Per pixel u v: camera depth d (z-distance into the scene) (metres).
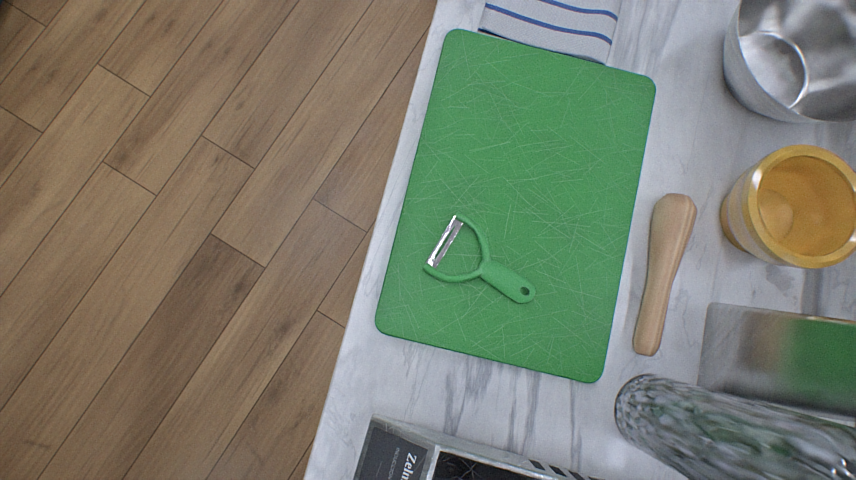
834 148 0.560
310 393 1.364
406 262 0.507
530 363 0.502
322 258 1.410
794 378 0.410
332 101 1.467
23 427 1.315
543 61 0.541
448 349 0.500
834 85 0.543
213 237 1.401
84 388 1.335
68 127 1.417
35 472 1.304
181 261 1.389
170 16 1.472
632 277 0.530
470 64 0.537
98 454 1.317
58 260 1.371
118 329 1.358
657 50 0.563
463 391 0.507
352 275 1.409
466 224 0.510
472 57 0.538
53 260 1.371
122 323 1.360
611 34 0.552
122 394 1.338
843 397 0.367
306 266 1.405
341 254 1.415
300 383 1.366
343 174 1.443
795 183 0.517
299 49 1.481
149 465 1.321
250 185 1.425
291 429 1.351
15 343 1.340
